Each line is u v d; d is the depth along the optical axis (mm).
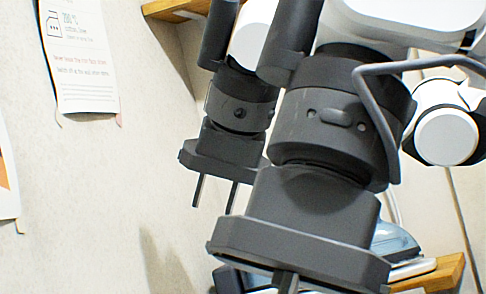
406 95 726
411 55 1821
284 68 739
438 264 1712
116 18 1648
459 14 704
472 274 1807
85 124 1429
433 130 1290
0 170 1163
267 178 705
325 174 696
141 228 1522
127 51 1656
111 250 1403
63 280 1251
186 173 1773
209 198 1856
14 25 1302
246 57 1276
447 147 1298
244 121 1331
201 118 1924
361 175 708
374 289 680
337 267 678
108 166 1467
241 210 1910
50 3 1401
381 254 1667
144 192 1570
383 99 708
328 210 695
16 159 1218
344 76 707
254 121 1335
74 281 1277
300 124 703
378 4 709
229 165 1374
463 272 1811
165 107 1759
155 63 1768
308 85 714
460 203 1792
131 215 1500
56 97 1364
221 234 698
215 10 1305
